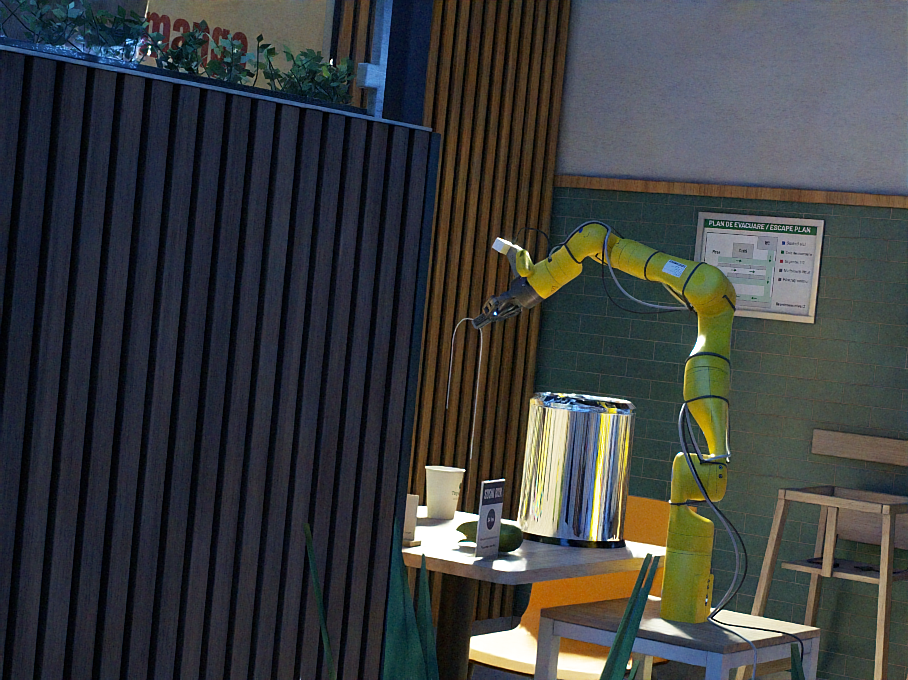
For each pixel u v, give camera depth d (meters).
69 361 2.929
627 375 7.169
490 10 6.916
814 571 6.260
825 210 6.768
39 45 2.900
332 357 3.410
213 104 3.119
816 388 6.769
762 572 6.307
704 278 4.343
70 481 2.952
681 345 7.053
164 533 3.131
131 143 2.986
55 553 2.941
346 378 3.457
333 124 3.354
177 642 3.187
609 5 7.257
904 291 6.607
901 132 6.635
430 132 3.576
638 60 7.186
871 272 6.672
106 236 2.975
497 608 7.299
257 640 3.324
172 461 3.125
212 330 3.166
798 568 6.290
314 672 3.451
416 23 3.542
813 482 6.766
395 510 3.596
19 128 2.833
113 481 3.034
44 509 2.916
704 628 4.113
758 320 6.893
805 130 6.824
